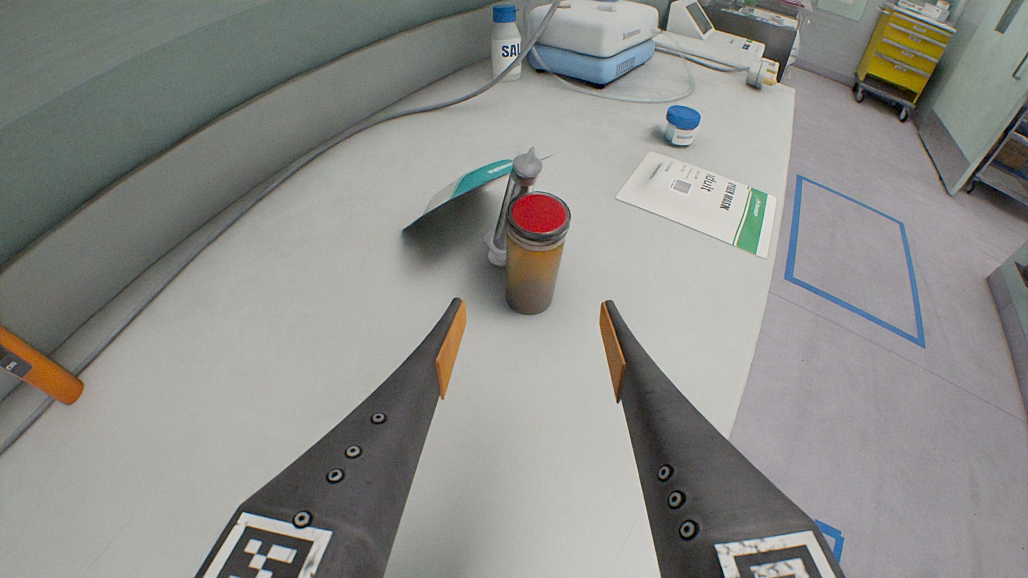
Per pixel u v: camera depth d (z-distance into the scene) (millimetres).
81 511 169
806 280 1489
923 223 1788
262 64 349
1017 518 771
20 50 163
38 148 200
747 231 326
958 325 1306
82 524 164
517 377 246
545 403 234
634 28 502
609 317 124
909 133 2672
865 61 2870
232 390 236
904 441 1010
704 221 338
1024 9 1376
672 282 295
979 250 1649
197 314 278
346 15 403
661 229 335
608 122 466
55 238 226
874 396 1129
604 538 183
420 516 191
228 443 211
